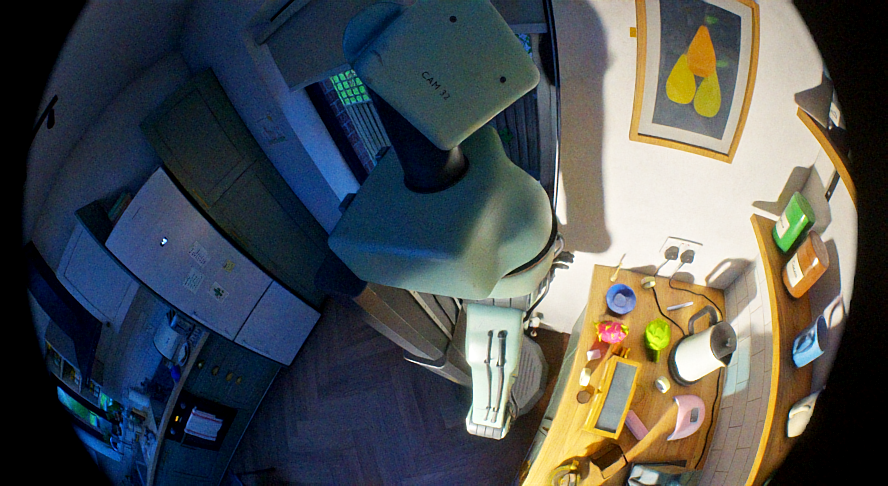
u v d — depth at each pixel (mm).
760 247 255
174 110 811
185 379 931
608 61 366
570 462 439
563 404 572
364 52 119
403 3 511
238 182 1322
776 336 128
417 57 121
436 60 123
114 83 415
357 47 130
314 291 2047
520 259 227
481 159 241
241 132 1274
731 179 337
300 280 1904
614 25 302
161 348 981
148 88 791
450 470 1066
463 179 228
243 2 523
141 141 879
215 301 1204
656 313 634
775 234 218
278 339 1676
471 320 340
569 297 1123
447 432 1253
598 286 784
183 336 1102
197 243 1079
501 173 227
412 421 1348
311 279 2005
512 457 1041
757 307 309
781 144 164
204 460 840
